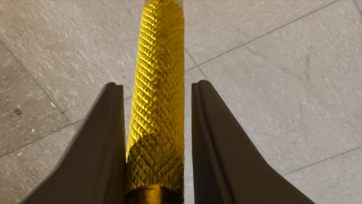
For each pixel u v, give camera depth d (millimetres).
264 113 1337
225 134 90
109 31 1279
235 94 1320
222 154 85
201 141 92
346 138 1343
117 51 1302
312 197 1444
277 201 75
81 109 1396
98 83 1352
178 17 145
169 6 147
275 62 1266
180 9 149
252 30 1234
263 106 1327
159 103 118
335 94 1288
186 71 1306
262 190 77
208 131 92
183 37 142
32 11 1277
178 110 120
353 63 1244
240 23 1230
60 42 1309
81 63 1330
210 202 86
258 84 1299
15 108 1420
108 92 102
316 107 1311
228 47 1262
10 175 1535
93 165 82
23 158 1499
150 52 132
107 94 102
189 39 1264
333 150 1365
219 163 84
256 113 1339
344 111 1307
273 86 1297
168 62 130
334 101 1297
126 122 1399
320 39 1225
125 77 1334
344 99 1291
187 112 1362
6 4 1277
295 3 1191
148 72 127
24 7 1275
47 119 1424
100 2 1246
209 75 1304
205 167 89
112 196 86
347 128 1329
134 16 1252
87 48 1308
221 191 78
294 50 1246
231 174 80
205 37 1257
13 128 1452
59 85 1369
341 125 1327
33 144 1471
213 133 90
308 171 1405
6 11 1286
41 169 1510
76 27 1284
